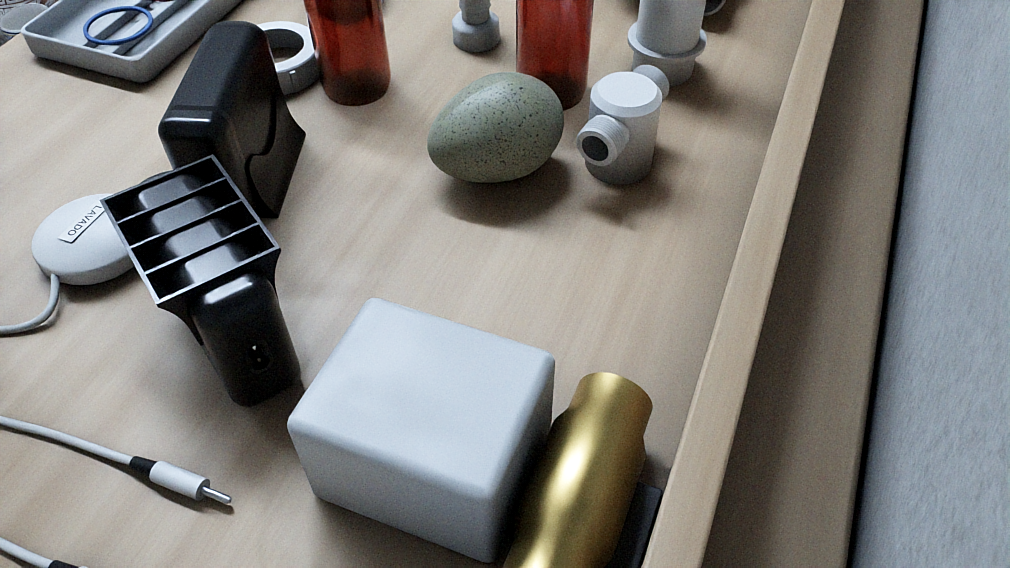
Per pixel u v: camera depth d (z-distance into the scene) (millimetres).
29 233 456
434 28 584
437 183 478
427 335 330
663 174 480
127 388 388
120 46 556
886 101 522
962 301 295
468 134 436
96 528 343
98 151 501
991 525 211
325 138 506
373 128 512
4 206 471
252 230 353
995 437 226
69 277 419
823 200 464
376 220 459
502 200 468
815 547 333
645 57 518
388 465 296
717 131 505
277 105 477
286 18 595
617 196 469
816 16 478
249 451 365
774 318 410
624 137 442
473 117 436
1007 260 260
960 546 227
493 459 294
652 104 442
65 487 355
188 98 411
